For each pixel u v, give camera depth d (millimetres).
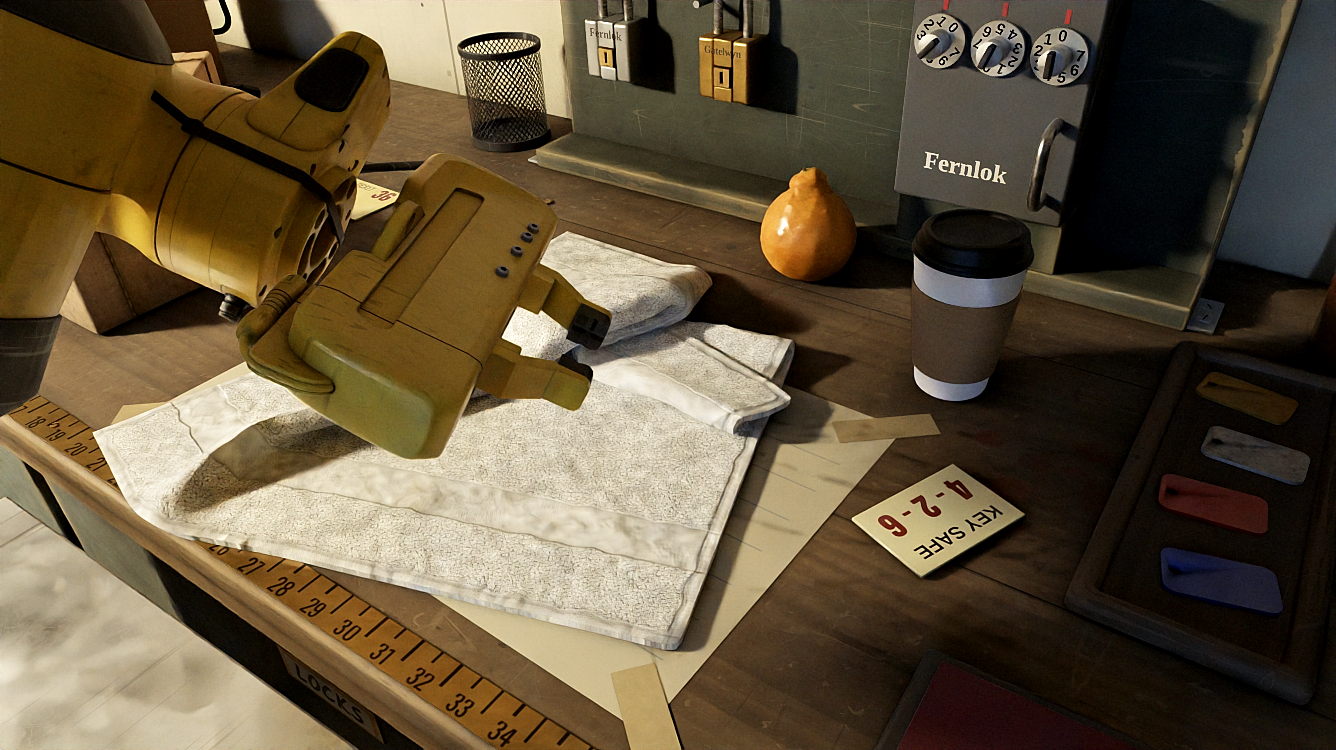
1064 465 517
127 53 324
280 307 374
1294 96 632
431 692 407
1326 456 502
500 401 578
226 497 512
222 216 384
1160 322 629
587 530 482
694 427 548
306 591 458
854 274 705
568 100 1013
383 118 466
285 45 1258
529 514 493
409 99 1088
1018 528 479
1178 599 429
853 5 700
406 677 414
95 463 547
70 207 325
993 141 620
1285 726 380
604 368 589
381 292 391
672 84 831
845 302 672
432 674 415
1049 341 621
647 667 415
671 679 409
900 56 699
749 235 766
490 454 535
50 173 313
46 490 671
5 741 410
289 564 474
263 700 423
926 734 367
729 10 762
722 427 539
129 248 664
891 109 723
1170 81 604
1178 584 433
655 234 773
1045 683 401
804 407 569
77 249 340
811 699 399
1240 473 498
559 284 473
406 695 409
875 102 728
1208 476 497
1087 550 452
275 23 1247
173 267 407
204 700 424
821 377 595
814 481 513
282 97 401
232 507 505
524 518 491
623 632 426
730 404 543
